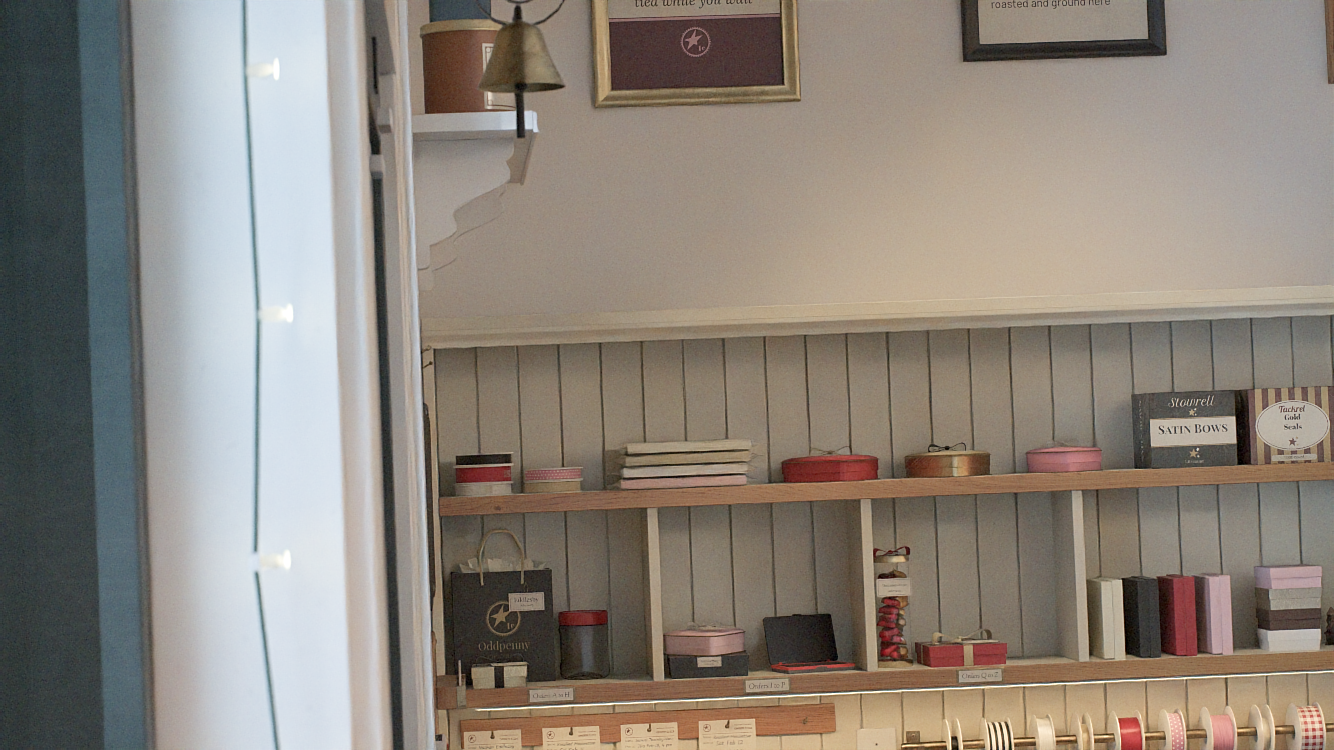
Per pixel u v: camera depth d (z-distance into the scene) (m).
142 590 1.443
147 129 1.475
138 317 1.467
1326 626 5.477
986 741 5.377
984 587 5.491
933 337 5.498
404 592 2.643
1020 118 5.534
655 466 5.385
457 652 5.342
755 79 5.499
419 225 4.116
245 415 1.474
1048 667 5.298
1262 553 5.526
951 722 5.481
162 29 1.477
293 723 1.472
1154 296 5.314
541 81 2.350
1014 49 5.524
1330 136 5.570
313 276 1.478
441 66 4.100
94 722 1.438
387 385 2.607
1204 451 5.373
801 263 5.501
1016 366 5.506
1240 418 5.439
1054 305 5.302
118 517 1.442
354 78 1.494
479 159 4.123
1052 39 5.536
